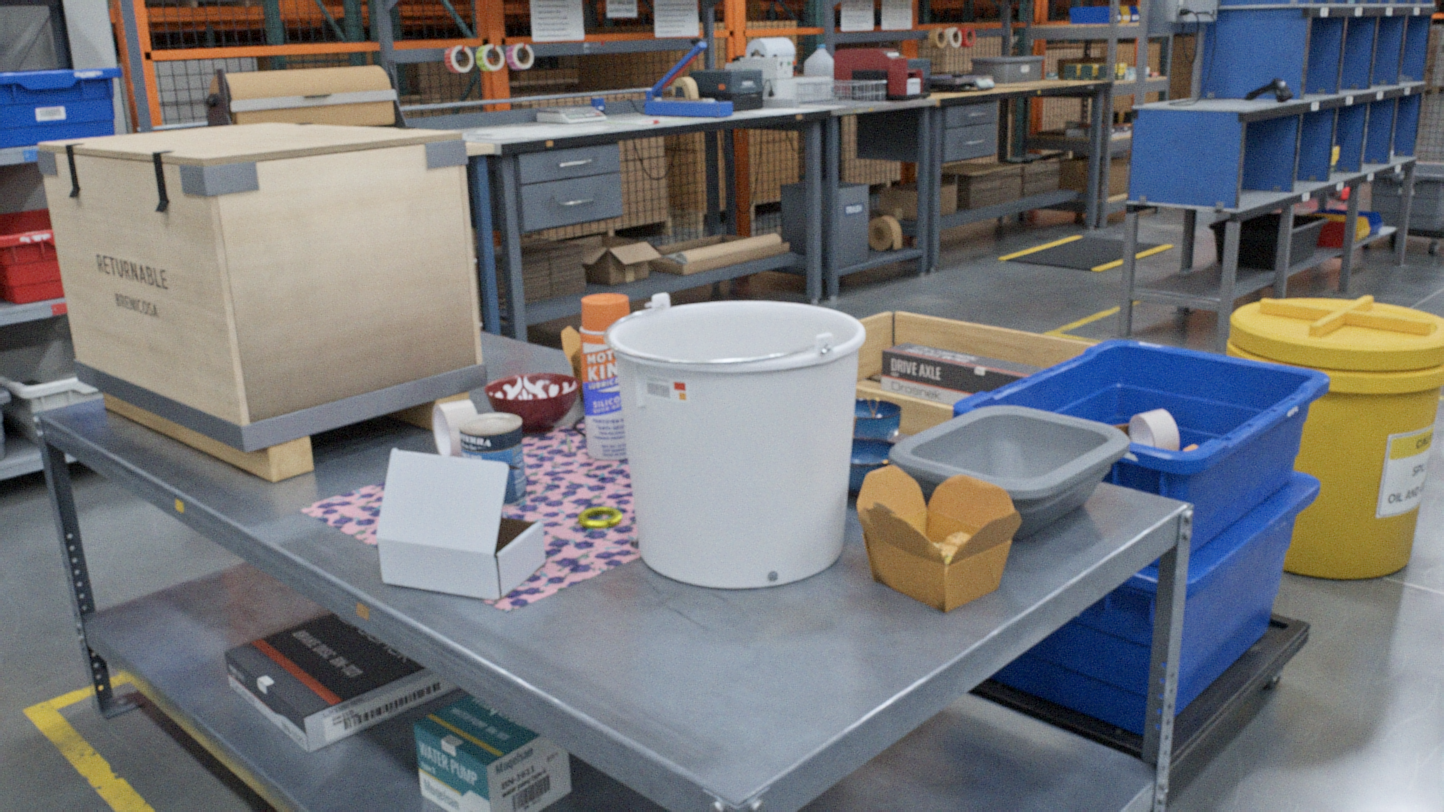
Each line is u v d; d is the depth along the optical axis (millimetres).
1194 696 2093
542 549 1519
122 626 2329
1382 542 2775
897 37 6942
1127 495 1696
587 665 1284
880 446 1776
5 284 3483
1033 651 2097
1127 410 2447
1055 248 6983
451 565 1443
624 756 1149
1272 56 4899
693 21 5799
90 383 2175
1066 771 1789
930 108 6207
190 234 1763
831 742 1135
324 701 1917
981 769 1802
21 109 3379
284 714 1934
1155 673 1762
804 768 1109
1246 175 5082
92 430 2130
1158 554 1610
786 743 1132
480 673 1303
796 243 6003
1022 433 1760
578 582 1479
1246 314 2918
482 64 4913
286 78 4237
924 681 1236
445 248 2001
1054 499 1533
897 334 4086
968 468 1724
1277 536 2187
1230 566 1958
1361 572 2793
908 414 3134
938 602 1376
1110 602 1947
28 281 3475
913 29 7214
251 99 4124
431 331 2010
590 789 1784
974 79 6590
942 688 1263
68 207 2064
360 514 1711
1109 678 2002
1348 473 2722
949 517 1476
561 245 5015
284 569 1602
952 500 1478
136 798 2127
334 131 2097
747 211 6381
